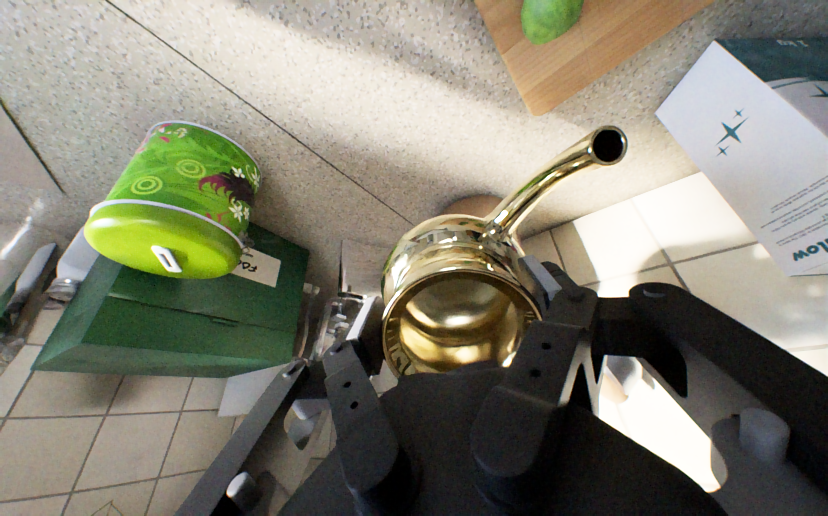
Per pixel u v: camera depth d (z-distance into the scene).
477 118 0.282
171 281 0.307
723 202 0.344
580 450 0.052
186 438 0.601
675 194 0.375
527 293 0.109
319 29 0.214
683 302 0.073
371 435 0.059
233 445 0.082
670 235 0.363
